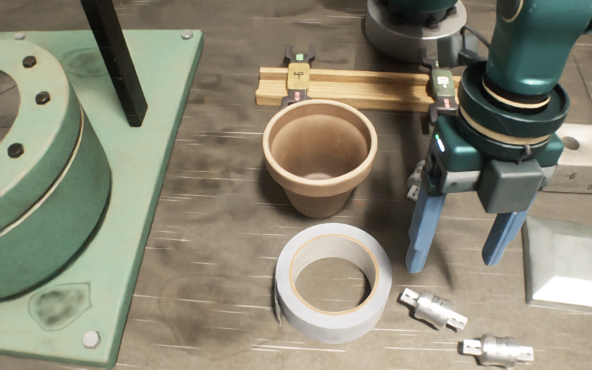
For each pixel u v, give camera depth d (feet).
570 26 0.807
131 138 1.974
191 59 2.254
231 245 1.777
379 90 2.191
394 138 2.056
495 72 0.932
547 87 0.908
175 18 2.583
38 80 1.491
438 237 1.777
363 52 2.380
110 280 1.609
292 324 1.577
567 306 1.578
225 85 2.263
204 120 2.137
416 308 1.582
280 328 1.594
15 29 2.594
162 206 1.881
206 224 1.831
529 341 1.539
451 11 2.279
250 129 2.100
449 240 1.769
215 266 1.729
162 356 1.542
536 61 0.872
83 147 1.532
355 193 1.898
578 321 1.570
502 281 1.668
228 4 2.643
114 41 1.691
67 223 1.507
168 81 2.166
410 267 1.353
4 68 1.534
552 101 0.981
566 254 1.643
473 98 0.952
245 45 2.429
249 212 1.858
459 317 1.542
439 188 1.104
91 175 1.592
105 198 1.708
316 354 1.541
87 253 1.669
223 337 1.579
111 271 1.628
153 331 1.592
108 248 1.680
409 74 2.183
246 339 1.574
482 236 1.774
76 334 1.499
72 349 1.470
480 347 1.482
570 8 0.782
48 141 1.340
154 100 2.098
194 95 2.230
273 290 1.673
